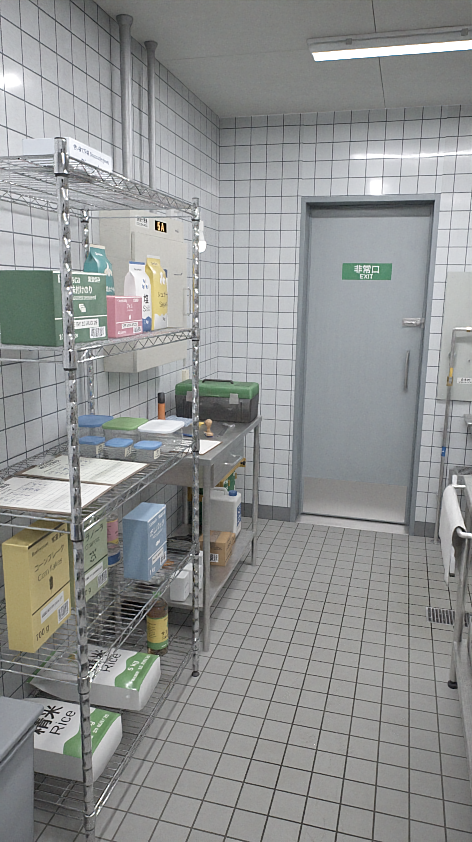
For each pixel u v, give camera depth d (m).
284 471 3.991
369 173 3.501
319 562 3.453
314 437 4.059
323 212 3.760
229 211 3.747
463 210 3.414
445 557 1.927
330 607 2.965
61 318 1.409
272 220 3.692
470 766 1.721
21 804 1.442
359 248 3.748
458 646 2.304
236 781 1.909
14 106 1.802
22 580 1.559
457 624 2.320
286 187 3.633
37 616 1.602
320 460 4.080
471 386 3.572
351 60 2.707
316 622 2.830
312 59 2.703
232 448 2.740
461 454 3.682
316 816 1.787
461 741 2.095
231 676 2.425
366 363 3.876
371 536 3.831
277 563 3.432
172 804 1.820
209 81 3.013
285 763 1.985
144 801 1.829
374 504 4.044
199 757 2.004
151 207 2.077
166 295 2.064
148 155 2.723
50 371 2.084
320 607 2.964
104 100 2.311
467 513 2.229
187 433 2.809
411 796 1.863
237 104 3.382
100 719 1.770
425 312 3.680
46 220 2.000
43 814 1.778
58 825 1.743
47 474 1.766
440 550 3.641
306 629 2.770
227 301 3.863
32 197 1.874
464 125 3.330
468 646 2.285
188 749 2.038
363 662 2.531
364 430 3.964
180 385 3.075
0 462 1.855
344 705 2.267
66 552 1.734
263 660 2.533
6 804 1.379
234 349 3.913
